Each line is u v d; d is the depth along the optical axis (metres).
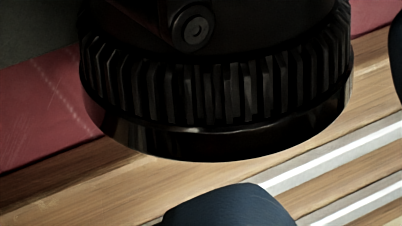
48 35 0.242
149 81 0.202
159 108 0.207
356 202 0.304
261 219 0.095
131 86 0.206
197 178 0.270
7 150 0.253
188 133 0.205
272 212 0.097
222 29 0.197
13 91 0.246
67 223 0.252
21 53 0.240
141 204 0.263
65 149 0.263
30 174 0.253
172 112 0.204
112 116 0.213
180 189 0.268
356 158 0.303
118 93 0.209
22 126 0.252
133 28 0.202
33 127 0.254
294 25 0.203
